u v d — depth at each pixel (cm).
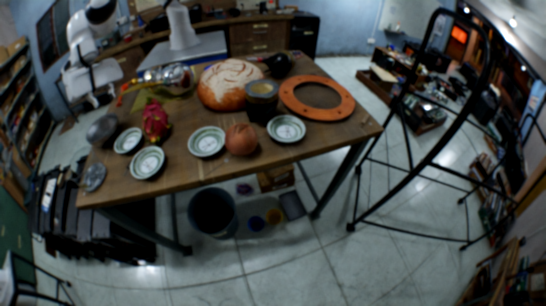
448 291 57.6
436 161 142.1
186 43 83.6
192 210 90.4
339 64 269.7
